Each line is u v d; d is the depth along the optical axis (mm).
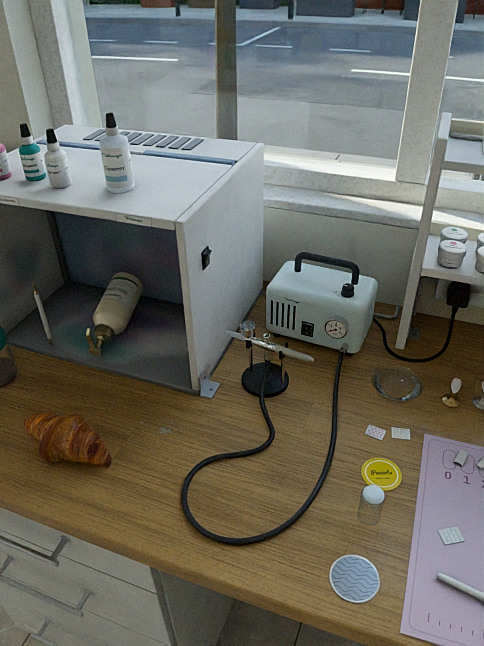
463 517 643
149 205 683
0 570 860
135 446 747
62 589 880
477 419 773
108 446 748
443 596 565
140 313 984
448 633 534
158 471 712
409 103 865
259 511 660
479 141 761
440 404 799
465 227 862
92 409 806
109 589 795
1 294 908
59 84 1078
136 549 622
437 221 879
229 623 1262
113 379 859
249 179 838
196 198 698
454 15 769
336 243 986
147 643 886
